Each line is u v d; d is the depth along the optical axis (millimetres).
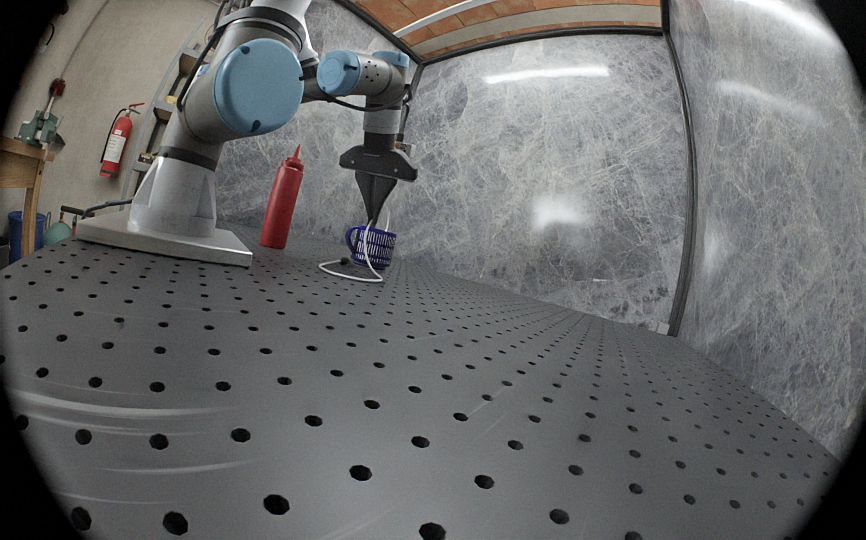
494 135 875
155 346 57
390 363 128
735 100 180
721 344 222
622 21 790
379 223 1177
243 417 54
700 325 325
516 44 856
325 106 877
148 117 641
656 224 536
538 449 75
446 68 1080
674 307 464
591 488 52
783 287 101
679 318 450
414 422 82
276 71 156
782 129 82
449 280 689
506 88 866
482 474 60
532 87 799
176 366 56
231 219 705
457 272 894
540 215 745
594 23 904
